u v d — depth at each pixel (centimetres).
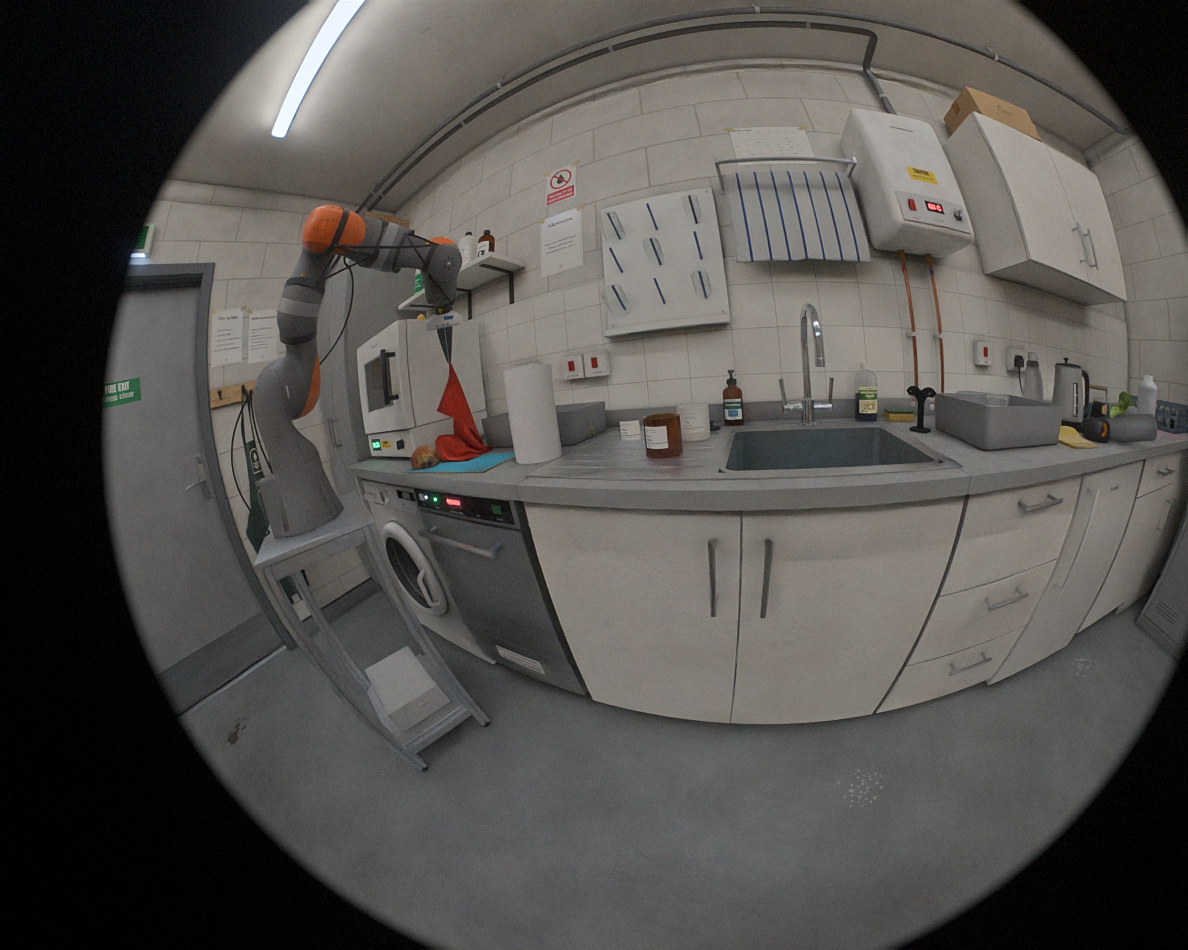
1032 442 38.9
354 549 123.4
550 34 42.5
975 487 36.2
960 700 46.5
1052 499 30.3
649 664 67.4
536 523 65.1
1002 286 63.4
